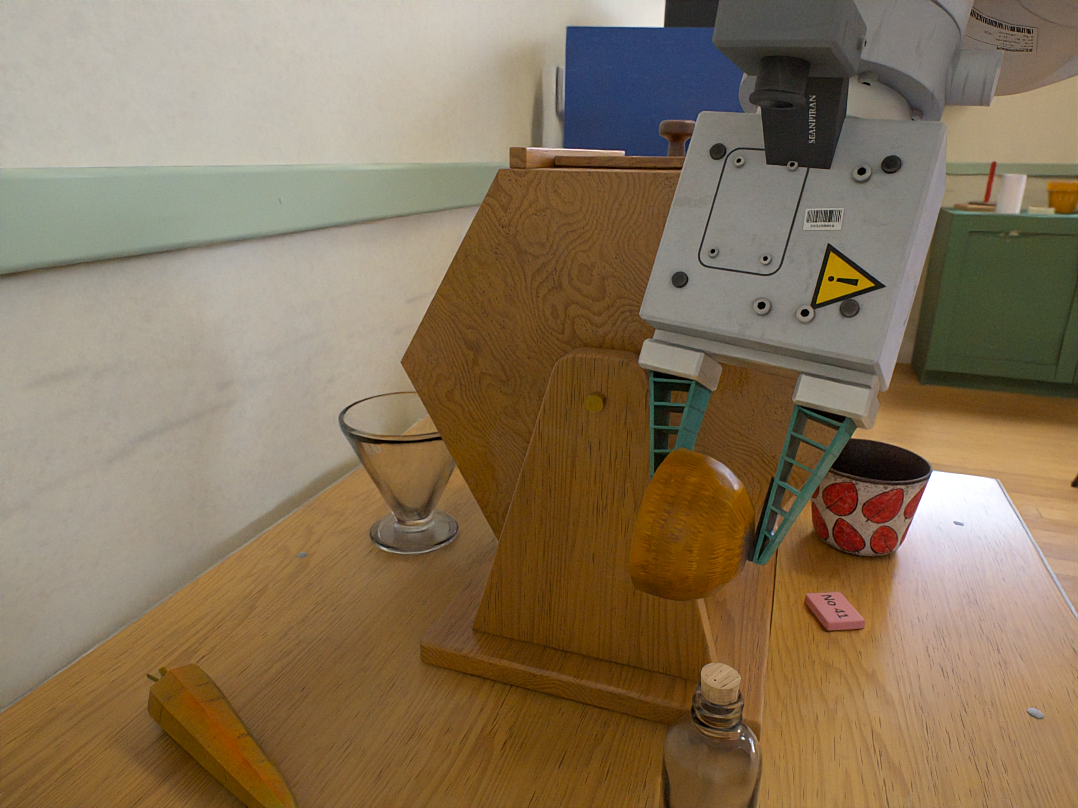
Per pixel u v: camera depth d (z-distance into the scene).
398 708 0.411
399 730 0.396
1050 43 0.303
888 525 0.554
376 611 0.498
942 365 3.334
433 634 0.449
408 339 0.859
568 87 1.129
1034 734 0.398
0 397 0.419
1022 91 0.351
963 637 0.478
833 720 0.406
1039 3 0.285
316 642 0.466
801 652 0.462
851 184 0.253
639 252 0.376
